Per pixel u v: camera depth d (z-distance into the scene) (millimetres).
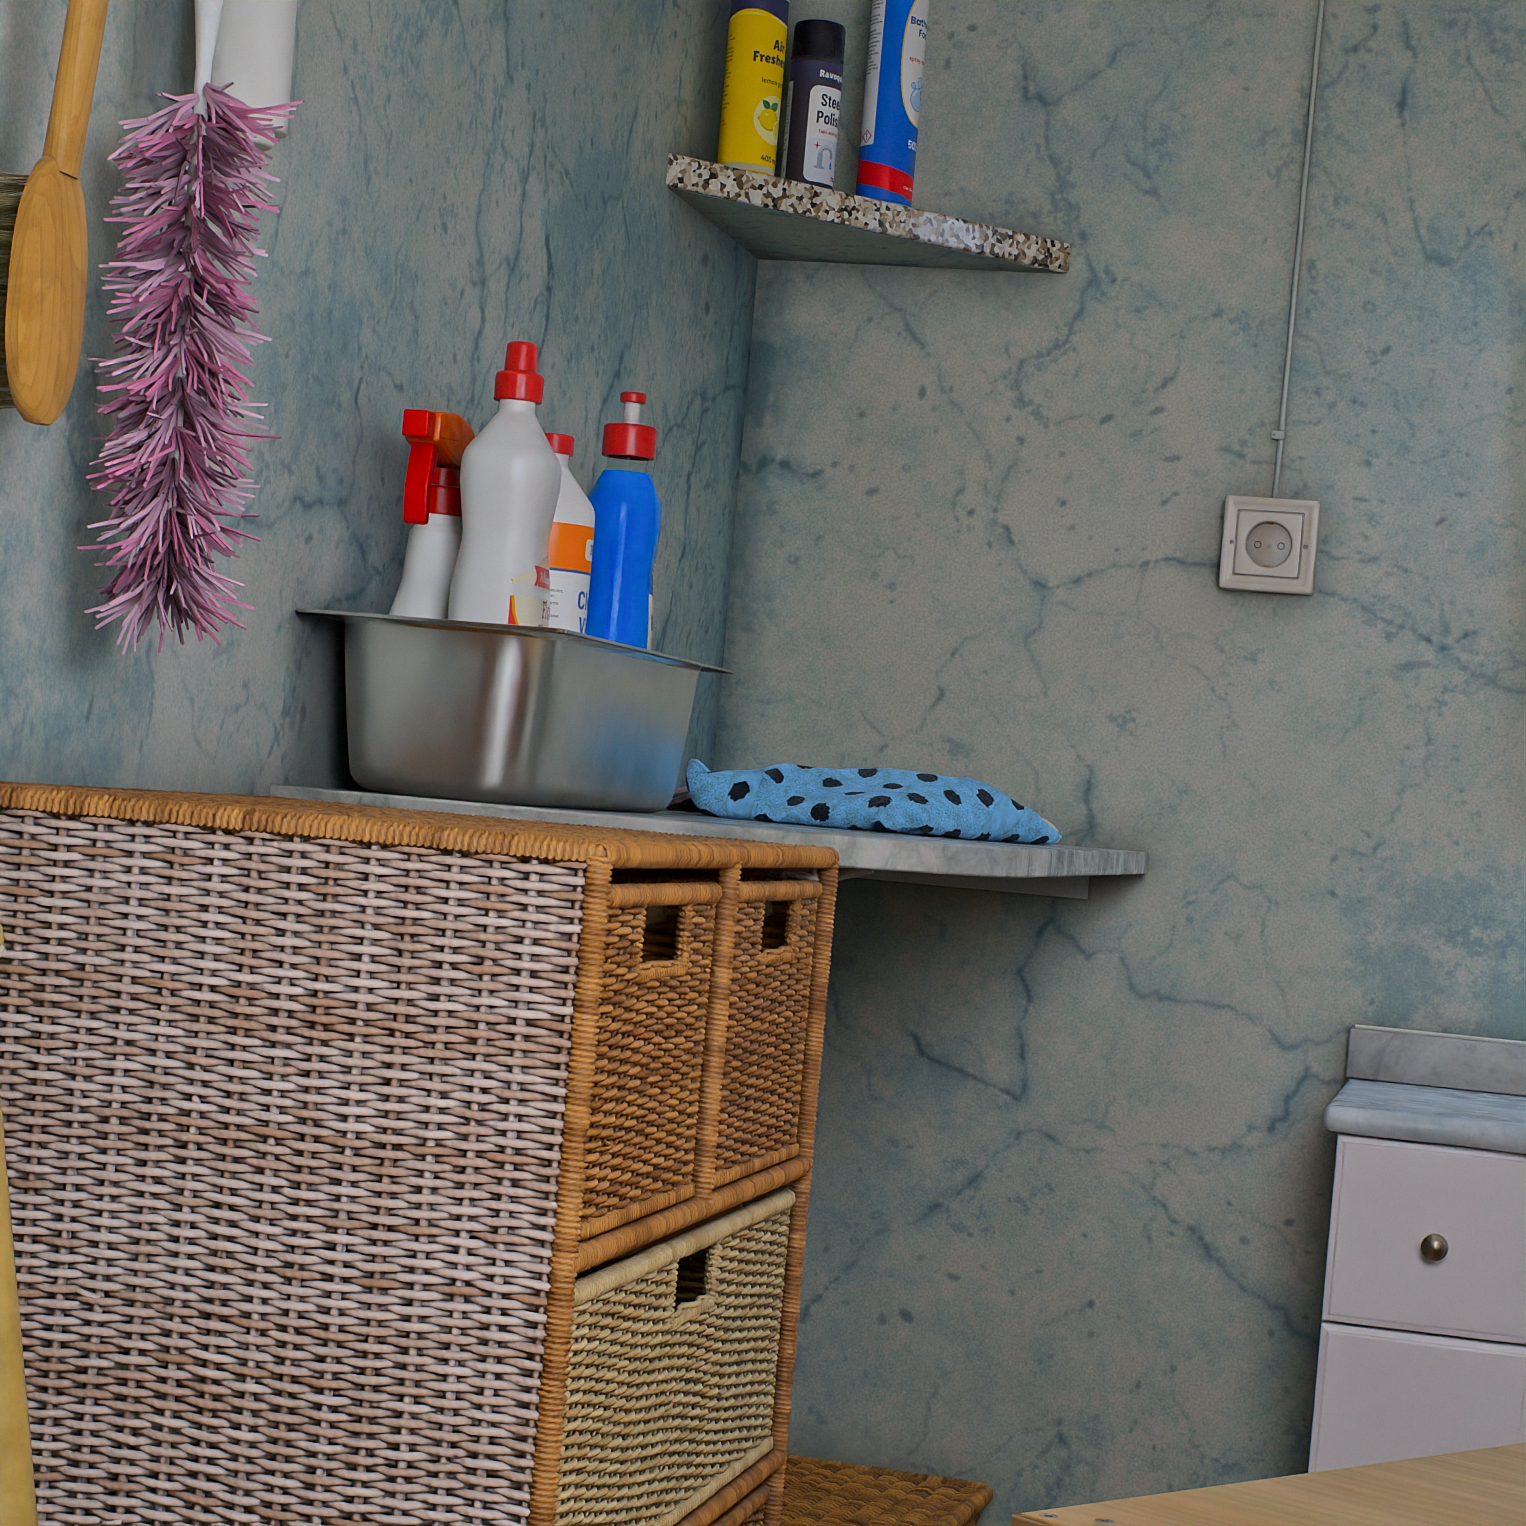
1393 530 2943
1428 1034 2920
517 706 2012
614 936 1472
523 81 2365
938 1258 3025
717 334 2962
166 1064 1482
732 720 3082
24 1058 1500
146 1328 1482
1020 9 3033
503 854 1445
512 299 2383
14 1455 1286
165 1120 1486
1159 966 2983
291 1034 1486
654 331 2758
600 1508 1530
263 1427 1470
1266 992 2960
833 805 2506
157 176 1636
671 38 2732
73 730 1731
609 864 1438
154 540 1625
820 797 2528
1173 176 2996
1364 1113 2593
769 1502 1907
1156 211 2999
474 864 1452
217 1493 1474
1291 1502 1718
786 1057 1841
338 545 2085
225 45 1732
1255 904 2964
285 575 2002
